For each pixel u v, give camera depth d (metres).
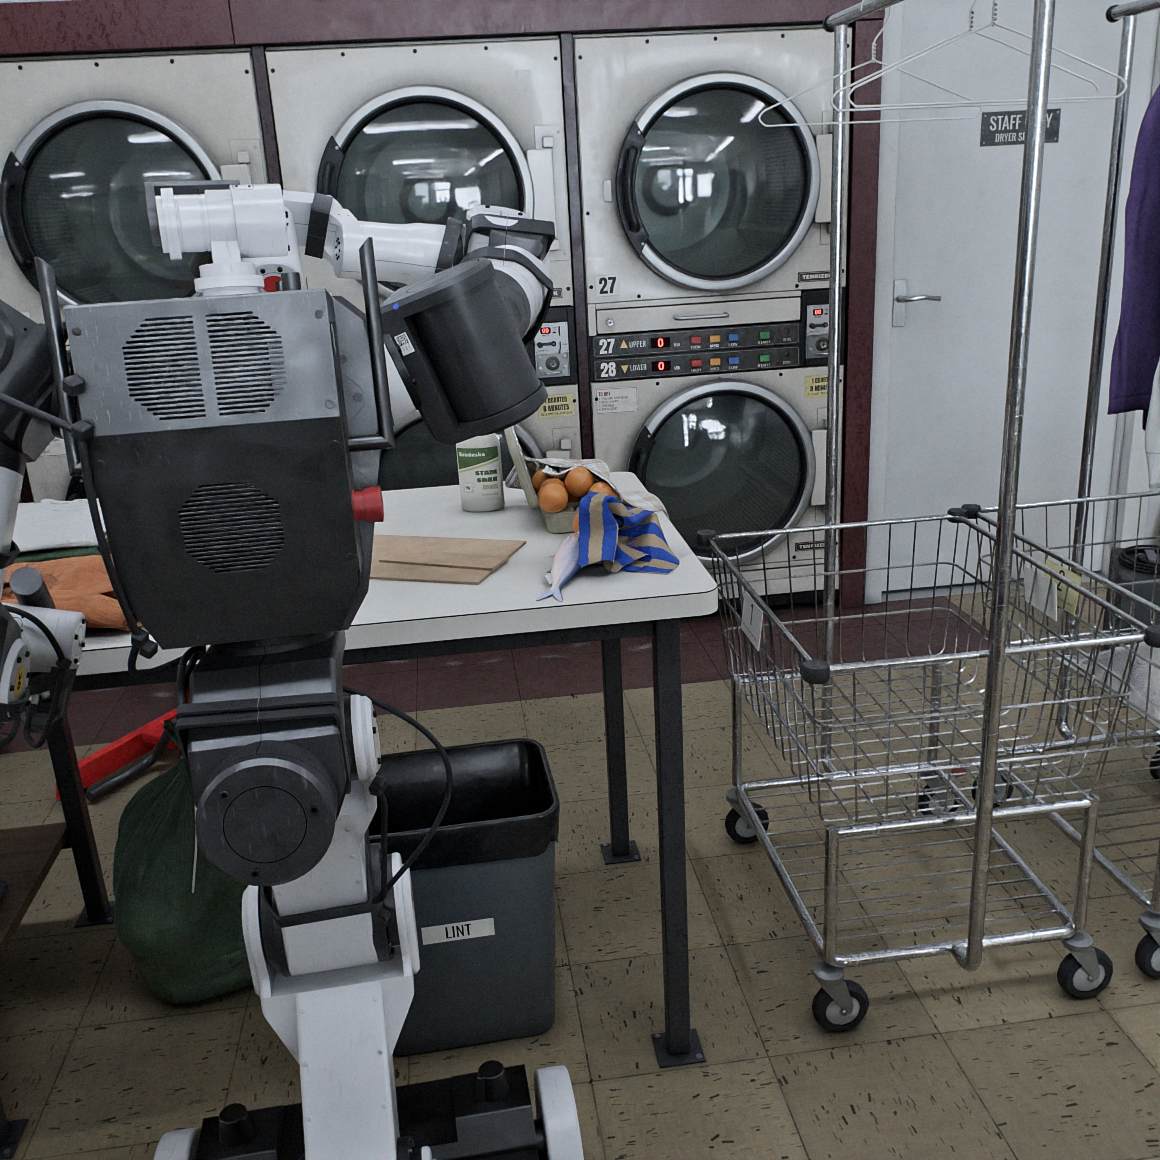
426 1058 1.959
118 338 0.869
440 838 1.801
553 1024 2.023
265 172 3.222
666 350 3.529
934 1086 1.840
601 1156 1.742
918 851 2.476
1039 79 1.427
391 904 1.349
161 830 2.020
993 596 1.664
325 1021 1.352
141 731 3.057
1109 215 2.284
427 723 3.207
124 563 0.926
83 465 0.873
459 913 1.870
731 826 2.513
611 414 3.572
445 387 1.091
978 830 1.790
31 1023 2.098
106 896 2.412
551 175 3.283
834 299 2.234
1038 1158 1.696
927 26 3.415
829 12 3.256
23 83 3.070
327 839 0.946
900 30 3.322
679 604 1.608
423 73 3.189
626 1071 1.906
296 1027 1.367
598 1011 2.049
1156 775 2.665
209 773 0.970
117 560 0.923
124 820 2.107
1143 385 1.955
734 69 3.292
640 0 3.182
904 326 3.704
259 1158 1.511
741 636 3.696
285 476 0.919
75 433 0.863
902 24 3.318
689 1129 1.782
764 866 2.453
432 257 1.301
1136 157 1.832
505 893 1.870
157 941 1.984
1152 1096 1.796
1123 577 3.179
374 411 1.020
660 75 3.271
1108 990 2.031
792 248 3.433
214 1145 1.529
